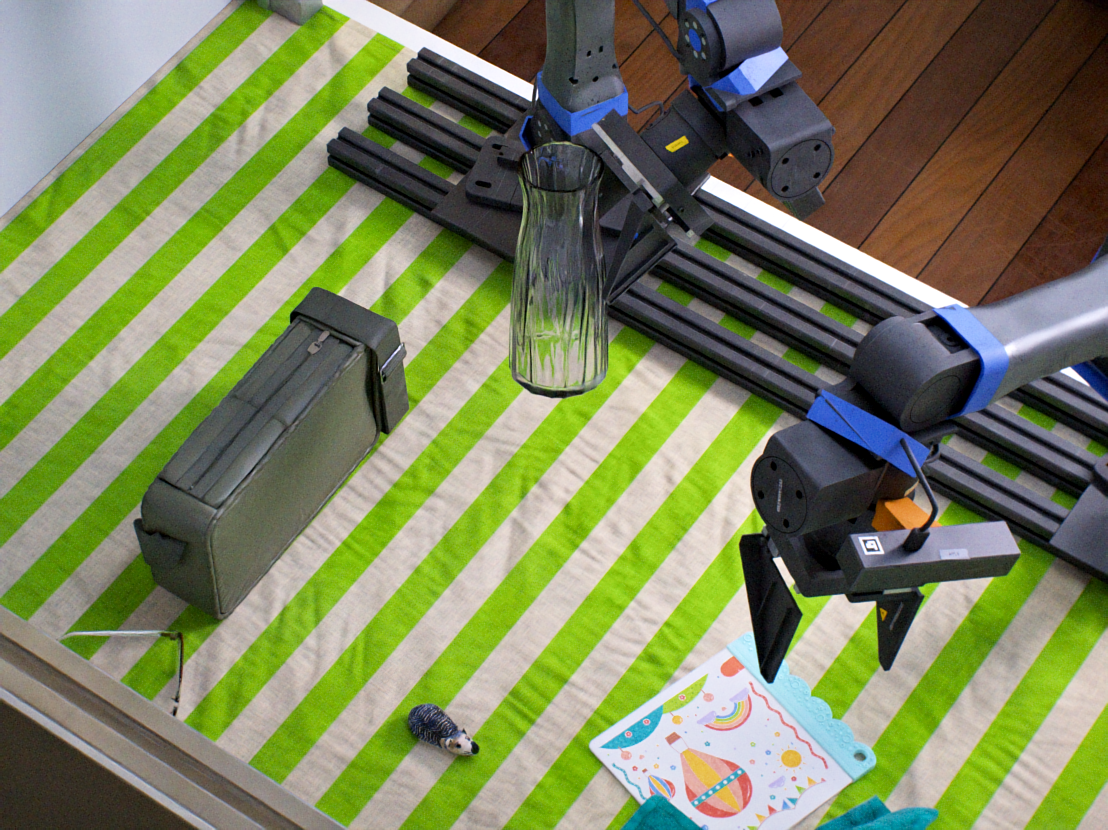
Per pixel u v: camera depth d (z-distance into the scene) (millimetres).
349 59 2829
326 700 2373
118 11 2713
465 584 2442
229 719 2363
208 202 2715
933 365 1914
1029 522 2439
